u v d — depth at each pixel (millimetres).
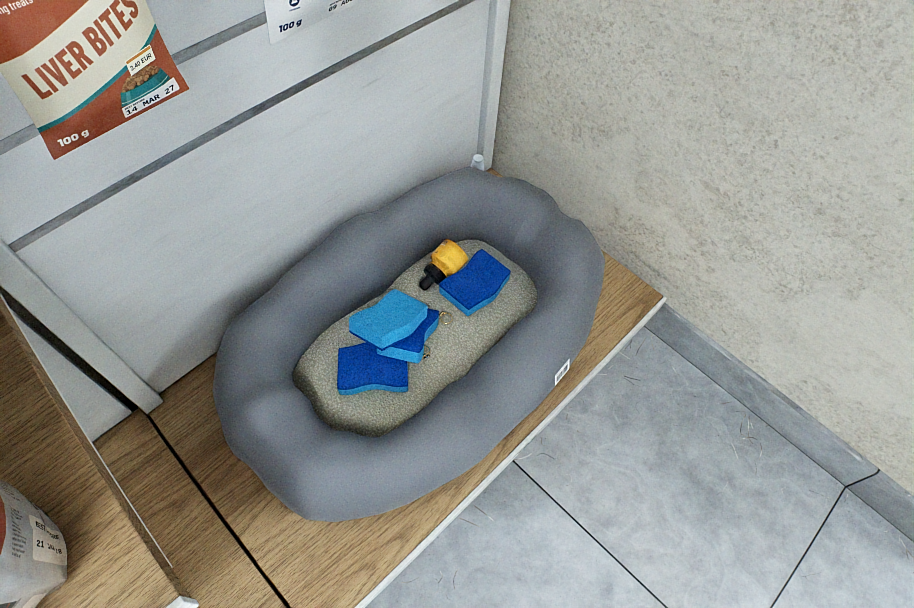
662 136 819
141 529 407
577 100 897
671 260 957
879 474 876
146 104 444
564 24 825
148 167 595
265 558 735
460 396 761
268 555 737
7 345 468
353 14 663
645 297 973
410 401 816
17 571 313
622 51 781
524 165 1095
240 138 662
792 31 603
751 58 655
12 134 473
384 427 797
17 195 510
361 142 823
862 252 695
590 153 947
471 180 910
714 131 751
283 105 676
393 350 799
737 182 772
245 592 712
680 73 736
